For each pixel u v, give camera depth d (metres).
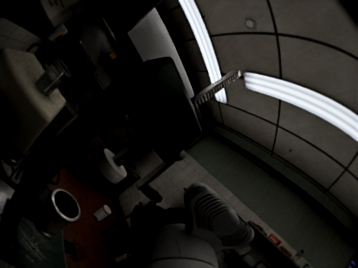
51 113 0.407
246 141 2.444
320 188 1.154
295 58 0.759
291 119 1.258
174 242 0.088
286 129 1.419
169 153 0.252
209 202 0.103
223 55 1.558
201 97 0.270
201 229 0.102
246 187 1.892
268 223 1.375
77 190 1.870
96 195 2.323
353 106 0.370
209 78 2.188
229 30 1.163
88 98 2.303
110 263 1.243
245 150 2.265
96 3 0.440
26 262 0.117
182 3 1.194
